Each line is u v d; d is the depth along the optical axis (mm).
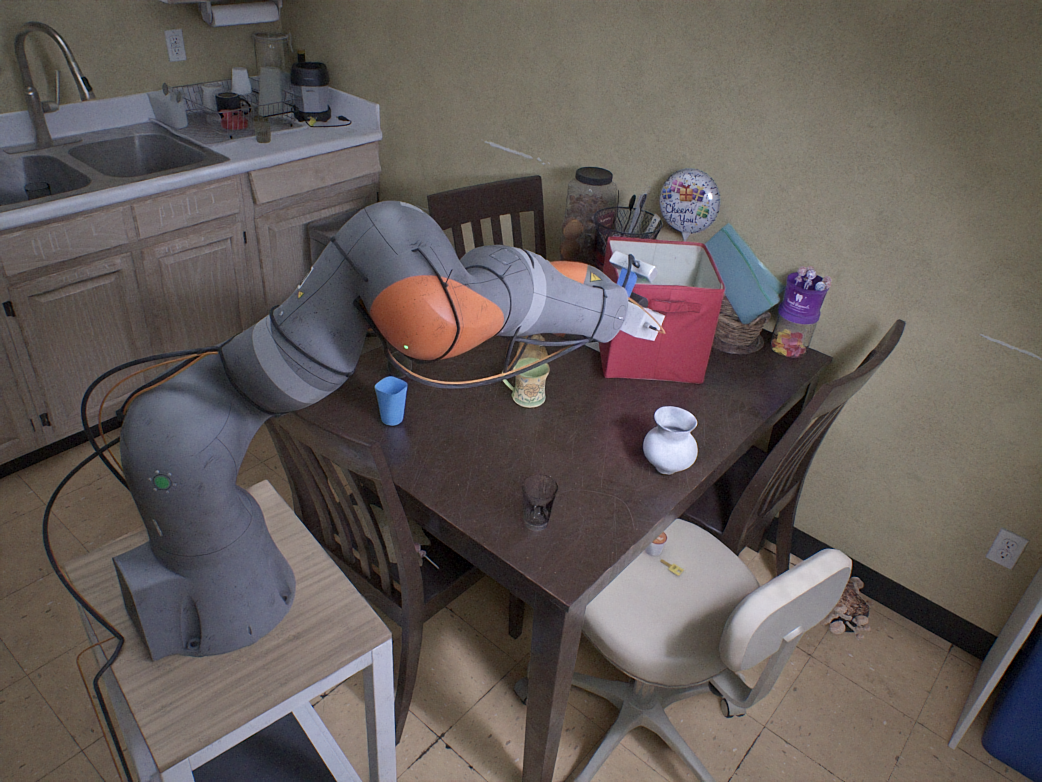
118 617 1305
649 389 2054
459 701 2105
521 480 1719
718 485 2216
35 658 2115
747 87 2159
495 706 2101
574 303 1221
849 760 2049
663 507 1682
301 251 3140
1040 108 1750
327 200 3135
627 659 1620
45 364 2531
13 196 2691
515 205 2621
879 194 2042
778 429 2379
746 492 1959
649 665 1600
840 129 2043
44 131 2721
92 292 2555
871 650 2348
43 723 1967
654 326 1495
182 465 1064
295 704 1243
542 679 1623
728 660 1406
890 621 2446
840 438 2384
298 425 1506
